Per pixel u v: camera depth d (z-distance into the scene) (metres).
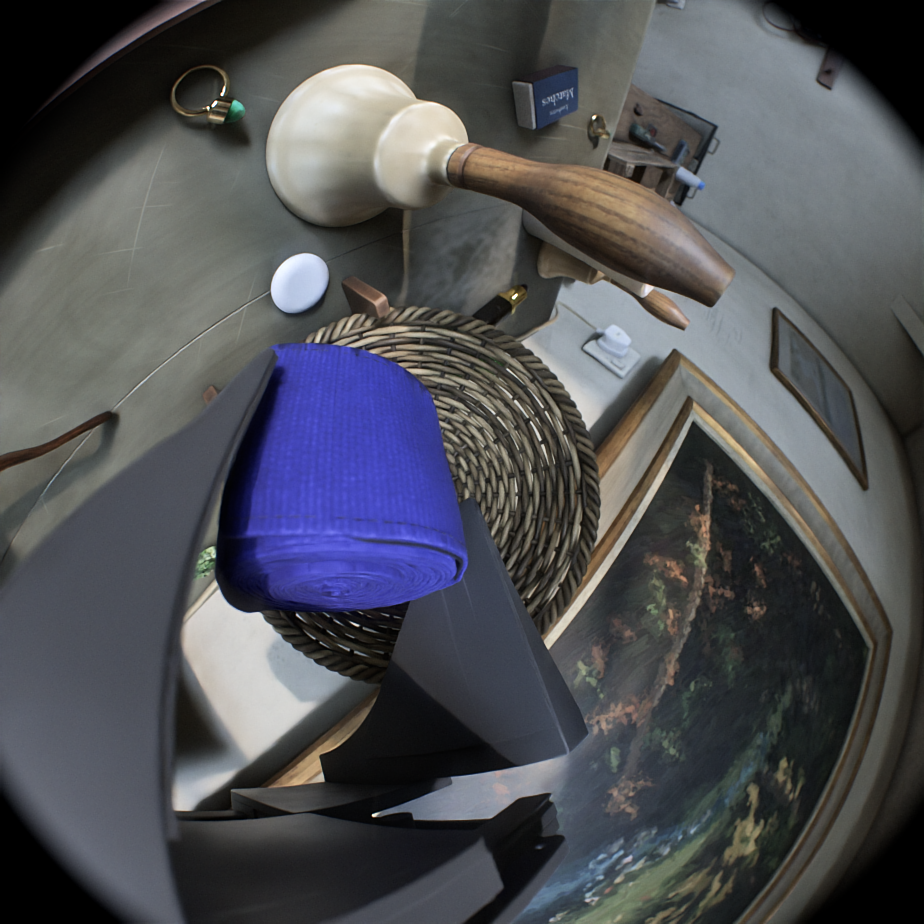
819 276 0.837
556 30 0.069
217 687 0.247
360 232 0.137
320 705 0.261
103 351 0.072
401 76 0.073
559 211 0.064
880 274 0.521
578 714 0.073
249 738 0.229
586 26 0.067
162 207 0.057
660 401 0.425
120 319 0.072
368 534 0.051
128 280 0.065
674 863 0.165
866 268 0.577
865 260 0.557
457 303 0.250
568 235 0.068
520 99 0.110
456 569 0.079
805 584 0.344
